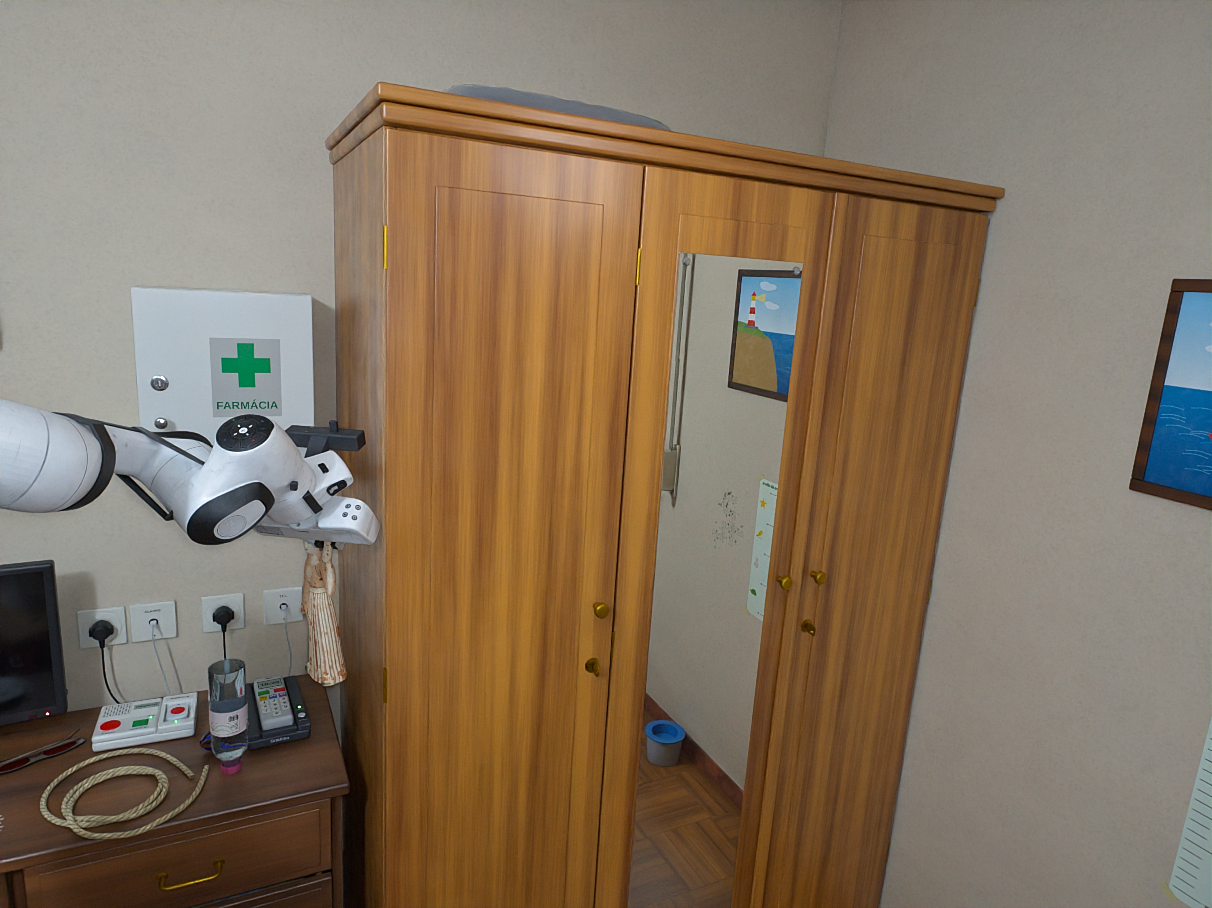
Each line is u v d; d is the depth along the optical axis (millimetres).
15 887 1212
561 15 1714
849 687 1769
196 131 1458
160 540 1582
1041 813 1614
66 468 806
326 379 1659
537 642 1369
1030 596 1617
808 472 1563
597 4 1745
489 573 1297
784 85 2008
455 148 1128
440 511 1235
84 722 1530
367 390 1304
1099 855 1508
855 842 1905
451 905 1409
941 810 1845
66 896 1230
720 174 1360
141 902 1285
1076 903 1554
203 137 1465
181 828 1283
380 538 1248
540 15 1694
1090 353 1485
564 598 1374
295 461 1064
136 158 1425
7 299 1386
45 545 1494
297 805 1367
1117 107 1423
